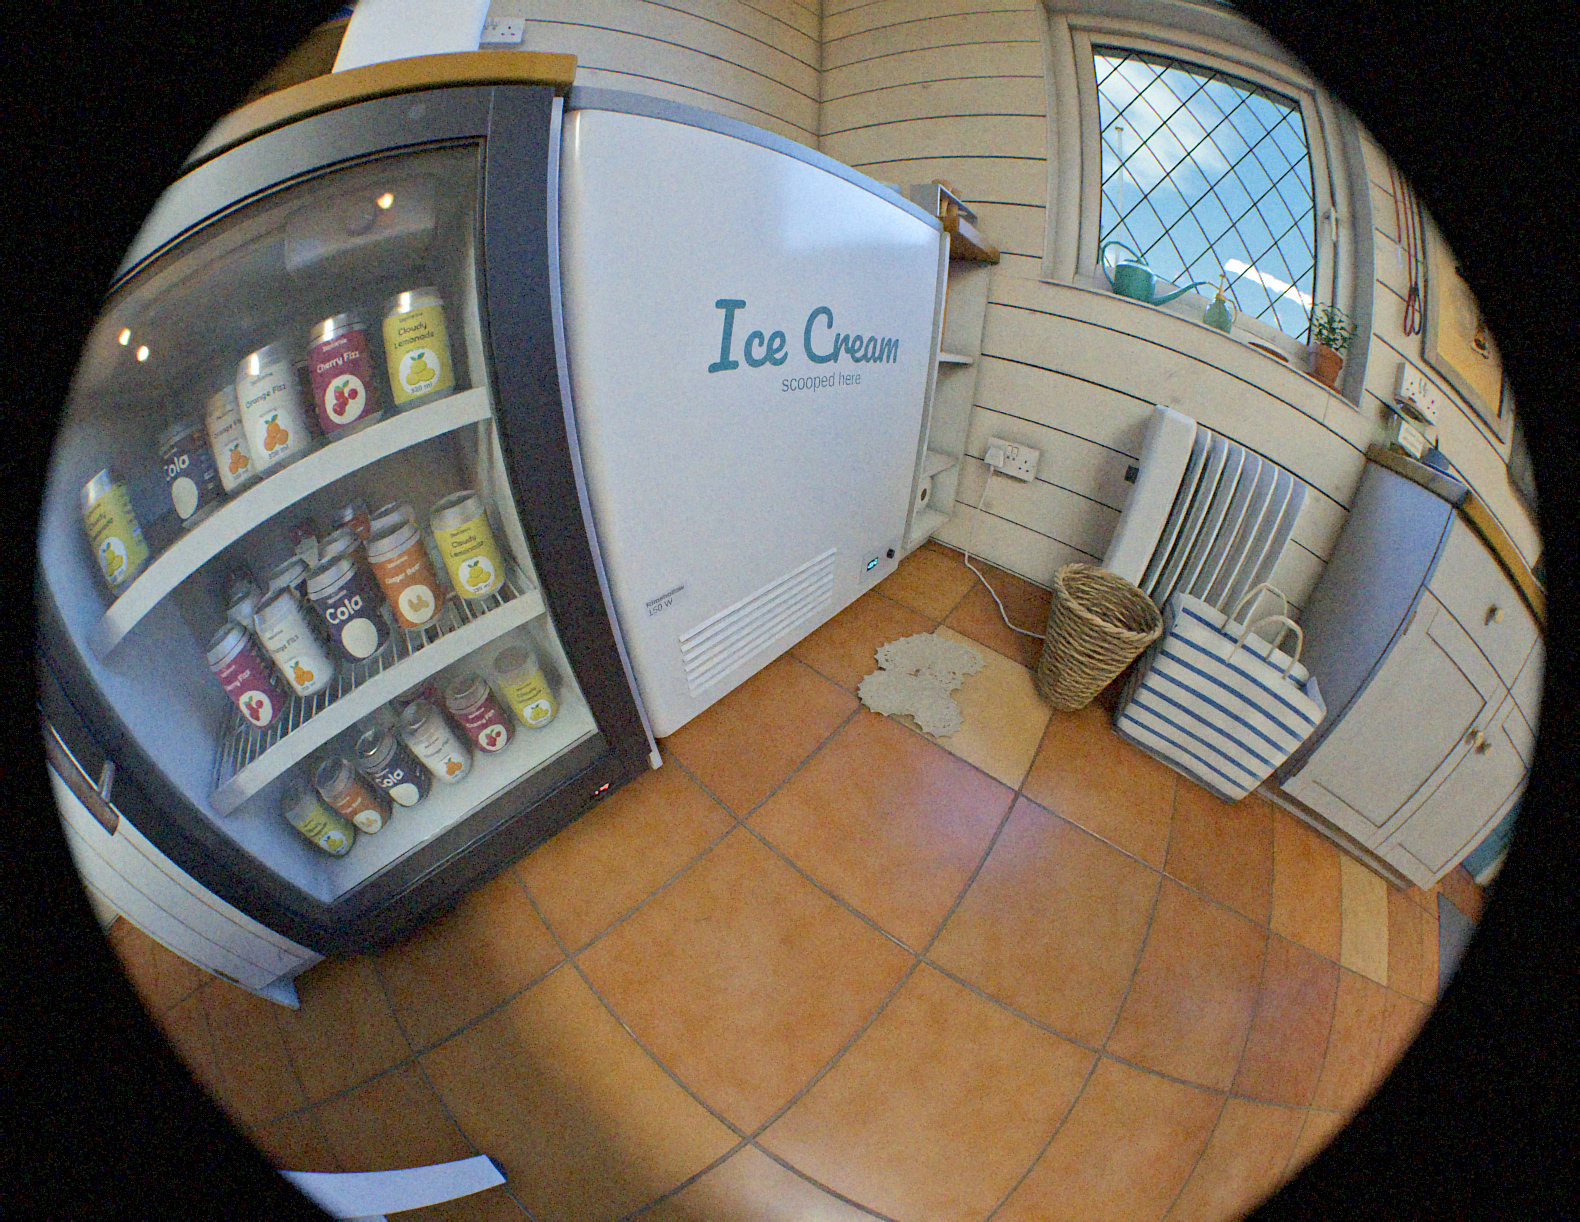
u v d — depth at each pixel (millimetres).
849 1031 355
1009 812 604
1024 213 646
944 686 828
